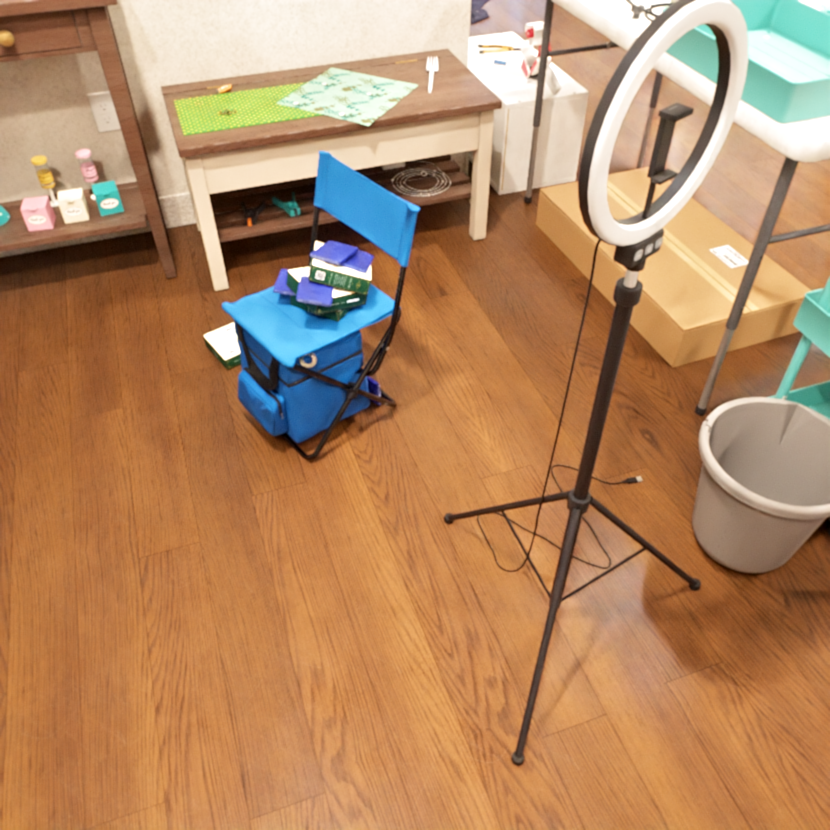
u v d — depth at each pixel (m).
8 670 1.423
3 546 1.623
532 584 1.551
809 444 1.505
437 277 2.324
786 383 1.638
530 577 1.563
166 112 2.297
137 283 2.308
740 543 1.456
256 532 1.647
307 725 1.348
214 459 1.798
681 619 1.494
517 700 1.379
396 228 1.577
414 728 1.343
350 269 1.639
